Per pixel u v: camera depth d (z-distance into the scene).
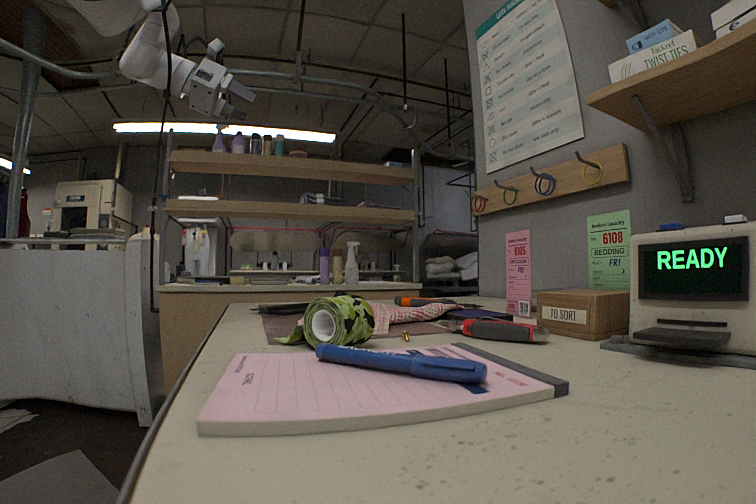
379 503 0.107
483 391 0.202
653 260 0.278
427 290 5.941
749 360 0.171
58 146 3.553
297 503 0.104
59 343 1.568
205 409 0.162
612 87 0.456
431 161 6.058
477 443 0.151
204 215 2.122
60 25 1.608
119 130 2.892
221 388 0.198
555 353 0.318
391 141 4.785
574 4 0.693
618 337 0.312
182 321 1.897
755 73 0.305
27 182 3.535
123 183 4.262
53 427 1.348
